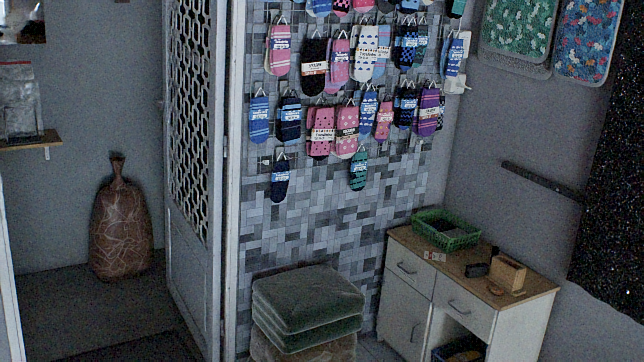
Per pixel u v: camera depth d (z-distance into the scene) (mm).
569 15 2120
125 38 3075
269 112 2225
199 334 2727
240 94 2133
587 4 2053
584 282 2251
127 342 2775
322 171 2454
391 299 2773
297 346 2222
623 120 2018
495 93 2544
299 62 2216
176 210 2844
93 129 3156
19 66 2856
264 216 2382
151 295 3155
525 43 2324
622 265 2106
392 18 2239
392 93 2500
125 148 3286
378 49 2251
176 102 2655
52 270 3292
